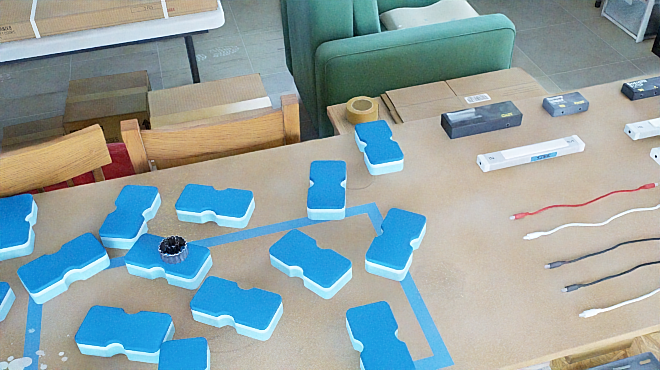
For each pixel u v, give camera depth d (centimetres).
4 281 116.3
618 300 108.3
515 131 144.5
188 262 113.3
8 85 331.8
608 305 107.6
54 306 111.6
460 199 128.4
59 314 110.2
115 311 105.7
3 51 206.9
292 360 101.7
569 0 381.7
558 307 107.6
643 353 178.1
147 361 102.1
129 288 114.0
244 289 112.9
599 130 143.7
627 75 318.5
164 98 183.1
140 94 269.5
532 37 350.2
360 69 230.3
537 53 337.3
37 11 211.5
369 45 229.1
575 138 138.7
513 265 114.9
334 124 223.3
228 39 360.4
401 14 273.0
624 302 107.4
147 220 126.6
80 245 117.3
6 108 315.8
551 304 108.2
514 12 372.7
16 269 118.4
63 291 113.8
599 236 119.5
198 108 178.6
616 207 125.1
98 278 116.0
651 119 146.1
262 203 129.5
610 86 156.7
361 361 98.6
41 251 121.6
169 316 104.6
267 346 103.9
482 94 228.8
